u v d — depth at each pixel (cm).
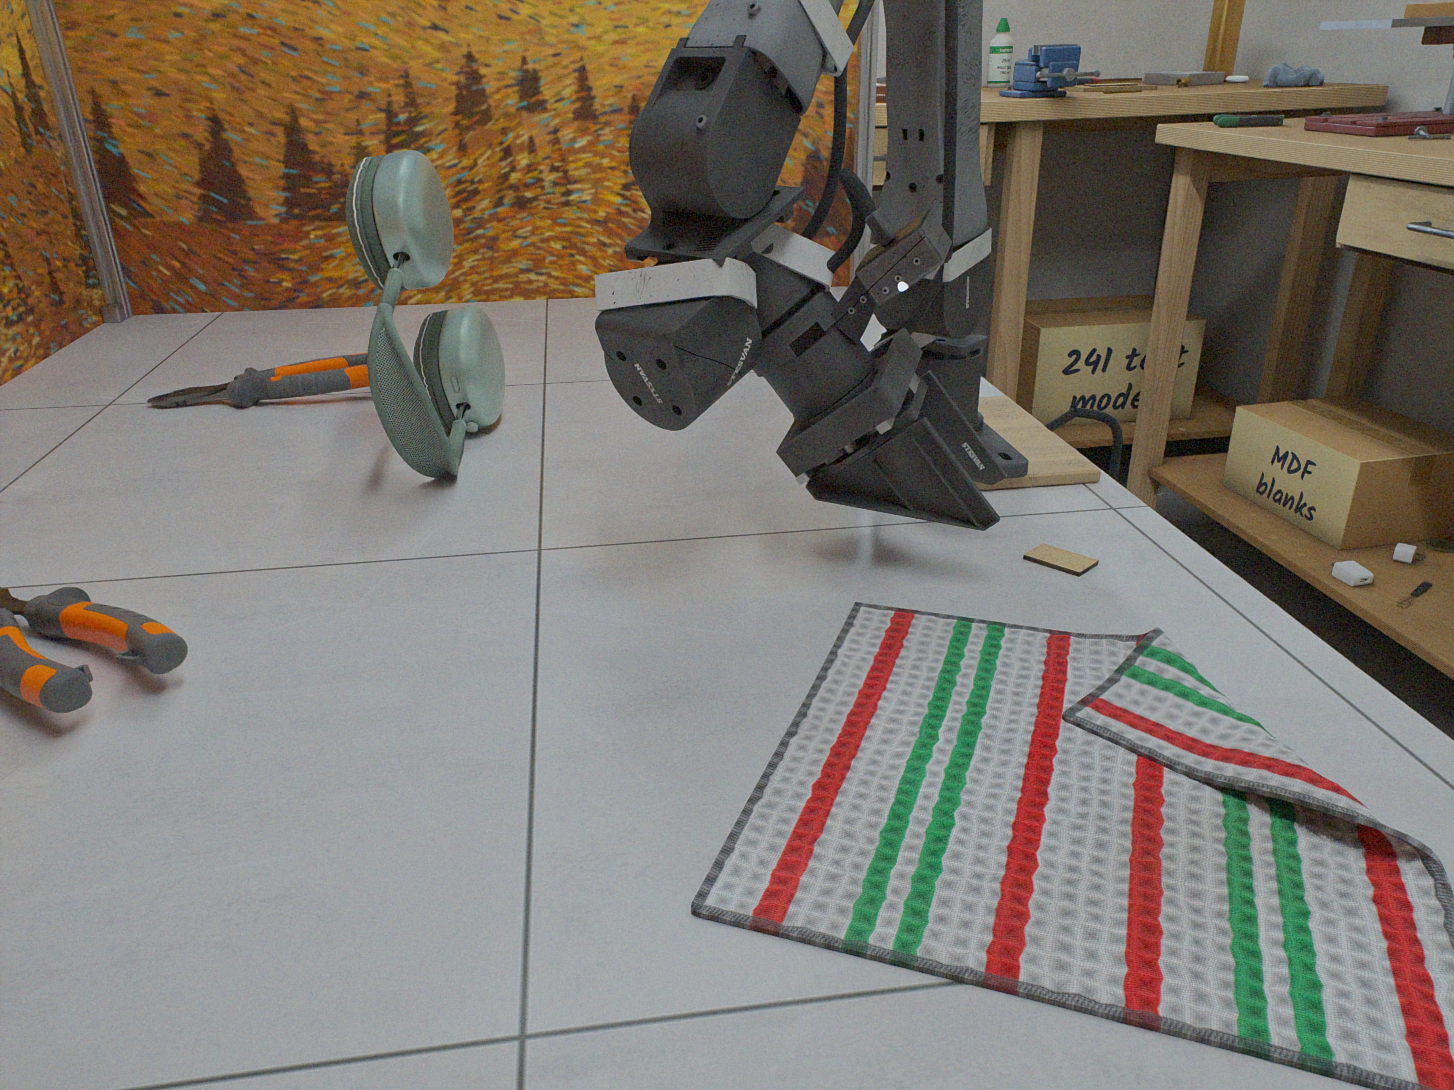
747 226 57.0
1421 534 205.5
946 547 67.5
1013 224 234.4
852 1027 35.0
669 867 41.8
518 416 92.6
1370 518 201.3
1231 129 204.9
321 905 40.3
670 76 56.4
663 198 57.2
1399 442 204.2
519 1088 33.2
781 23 54.3
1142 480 244.1
